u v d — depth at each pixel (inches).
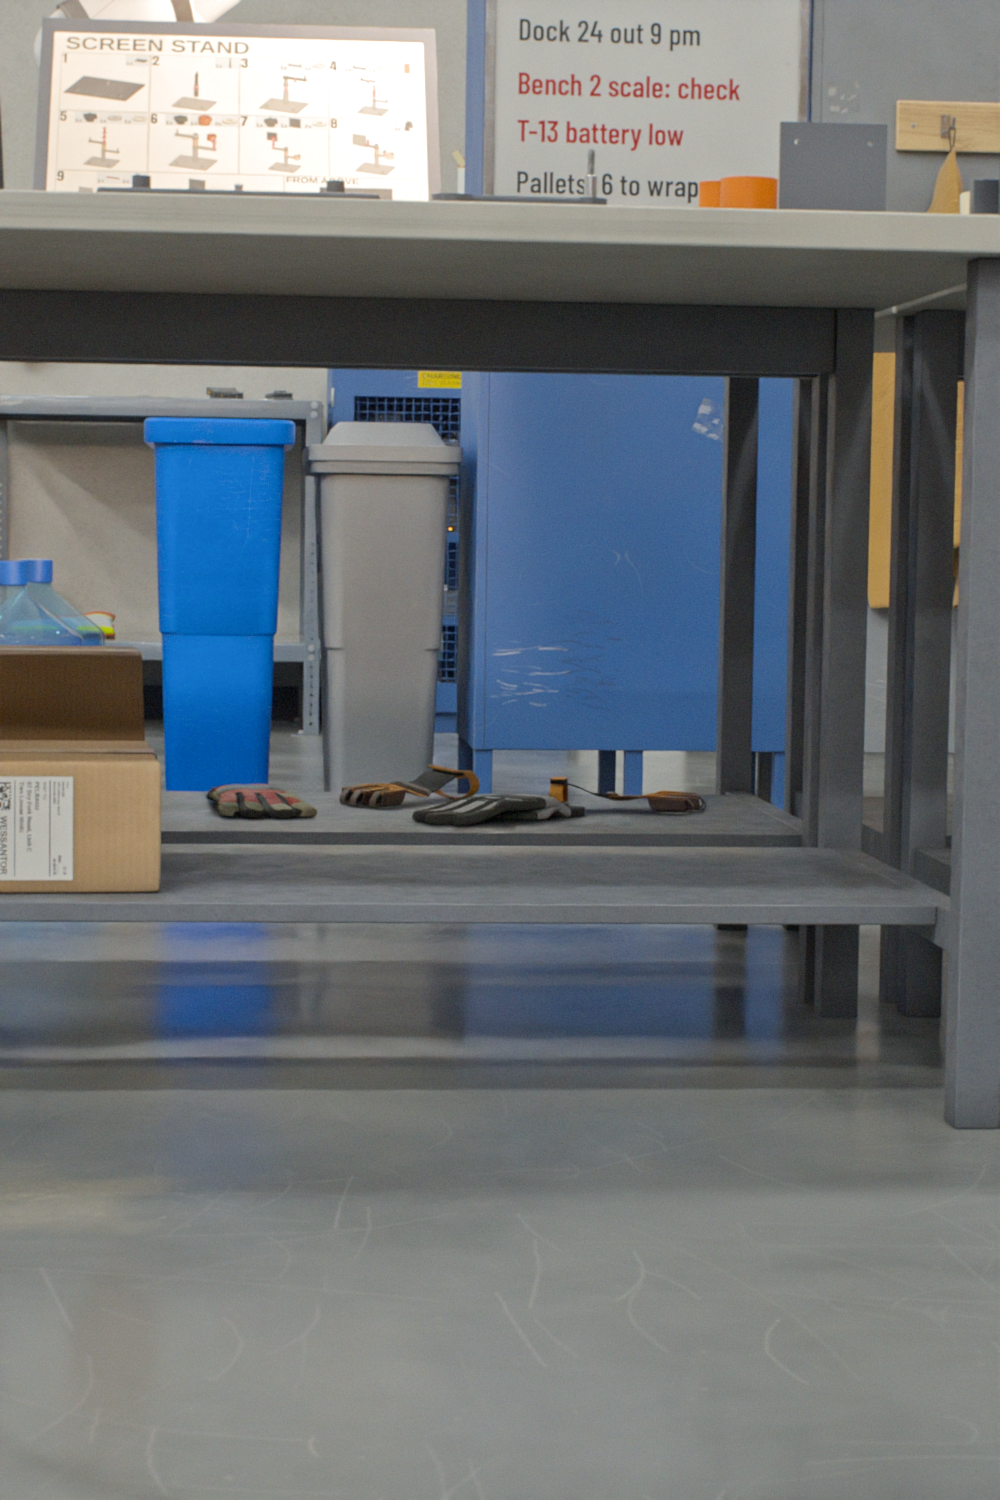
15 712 145.67
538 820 146.79
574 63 214.81
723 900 116.03
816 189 118.34
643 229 106.29
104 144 129.93
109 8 141.12
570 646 218.56
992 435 109.51
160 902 112.89
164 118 130.98
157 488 217.45
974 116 217.45
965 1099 111.34
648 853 132.54
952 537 135.65
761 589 219.52
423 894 116.45
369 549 218.34
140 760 116.10
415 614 219.18
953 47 217.75
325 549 218.87
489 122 214.43
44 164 129.10
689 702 219.68
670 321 134.02
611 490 217.96
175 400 310.70
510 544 217.59
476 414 218.45
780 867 127.80
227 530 217.31
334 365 136.72
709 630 219.41
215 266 118.09
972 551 109.78
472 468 221.69
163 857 127.94
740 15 215.63
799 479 164.61
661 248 107.68
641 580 218.67
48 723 145.96
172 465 216.51
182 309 132.02
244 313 132.28
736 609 164.84
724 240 106.58
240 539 217.47
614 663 218.95
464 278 121.92
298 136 131.09
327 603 219.20
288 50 133.66
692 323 134.11
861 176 118.46
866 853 147.01
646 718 219.48
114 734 146.51
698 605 219.19
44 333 131.56
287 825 142.43
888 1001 141.07
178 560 217.23
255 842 139.52
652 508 218.34
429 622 219.43
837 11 216.79
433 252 110.63
